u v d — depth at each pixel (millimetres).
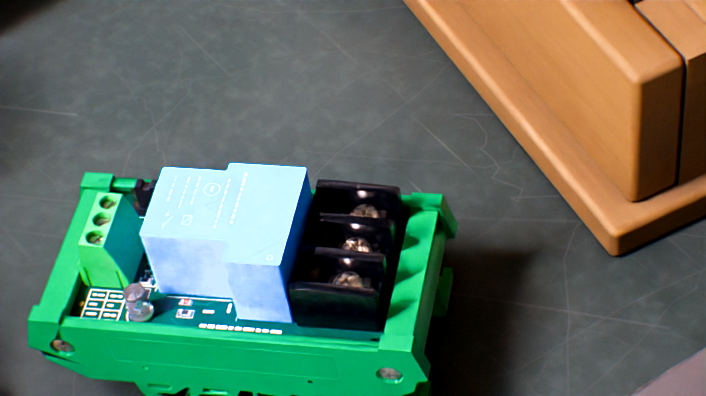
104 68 452
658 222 389
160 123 436
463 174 414
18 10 471
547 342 378
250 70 446
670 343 375
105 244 358
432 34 445
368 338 350
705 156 389
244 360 355
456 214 406
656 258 391
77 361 367
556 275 390
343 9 459
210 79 445
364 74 441
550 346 377
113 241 360
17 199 423
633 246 391
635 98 363
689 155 386
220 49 453
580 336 378
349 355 346
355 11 458
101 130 437
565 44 385
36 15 469
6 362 389
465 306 387
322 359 349
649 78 359
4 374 387
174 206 354
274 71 445
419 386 368
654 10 372
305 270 350
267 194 353
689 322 378
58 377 385
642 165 380
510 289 389
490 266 394
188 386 367
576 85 389
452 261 396
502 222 403
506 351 377
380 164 419
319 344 346
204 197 355
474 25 435
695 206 392
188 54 453
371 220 355
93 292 368
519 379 372
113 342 359
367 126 428
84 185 383
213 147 429
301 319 352
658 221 389
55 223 416
